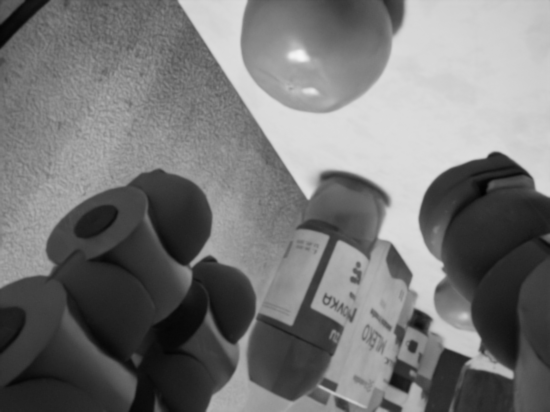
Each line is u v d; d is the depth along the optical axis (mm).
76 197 308
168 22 341
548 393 57
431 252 92
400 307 508
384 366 548
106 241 80
